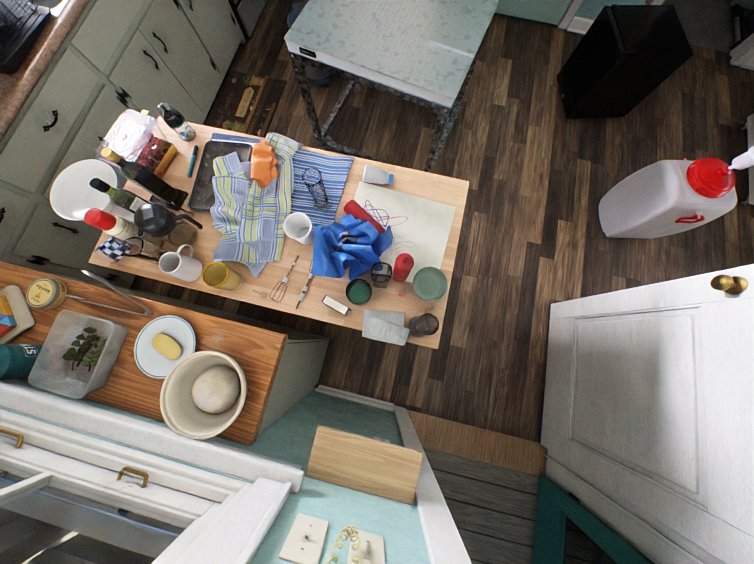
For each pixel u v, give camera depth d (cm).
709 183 137.1
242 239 88.6
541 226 190.7
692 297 95.4
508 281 182.2
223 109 209.8
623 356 118.5
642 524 99.5
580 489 131.0
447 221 94.4
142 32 145.3
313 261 83.1
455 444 160.6
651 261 185.4
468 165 200.8
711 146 205.2
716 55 224.4
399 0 130.9
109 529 57.1
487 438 161.3
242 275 90.2
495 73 218.9
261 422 81.1
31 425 61.5
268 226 90.1
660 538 93.6
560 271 183.8
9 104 103.9
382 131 206.8
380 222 94.3
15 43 107.5
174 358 80.1
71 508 57.9
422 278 88.7
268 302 88.4
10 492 47.2
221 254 88.4
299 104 211.9
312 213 94.8
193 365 75.4
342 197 96.3
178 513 52.5
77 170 83.5
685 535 83.1
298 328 175.3
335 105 198.4
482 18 128.6
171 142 96.0
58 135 121.5
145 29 146.4
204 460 62.4
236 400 76.2
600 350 131.5
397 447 70.5
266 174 93.7
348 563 45.5
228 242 91.5
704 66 221.8
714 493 78.5
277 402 96.0
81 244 141.3
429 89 119.6
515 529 151.8
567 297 180.0
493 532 151.5
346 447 70.3
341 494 65.3
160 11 151.7
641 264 185.0
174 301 158.6
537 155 202.8
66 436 61.0
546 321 176.6
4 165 107.1
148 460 60.2
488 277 182.8
